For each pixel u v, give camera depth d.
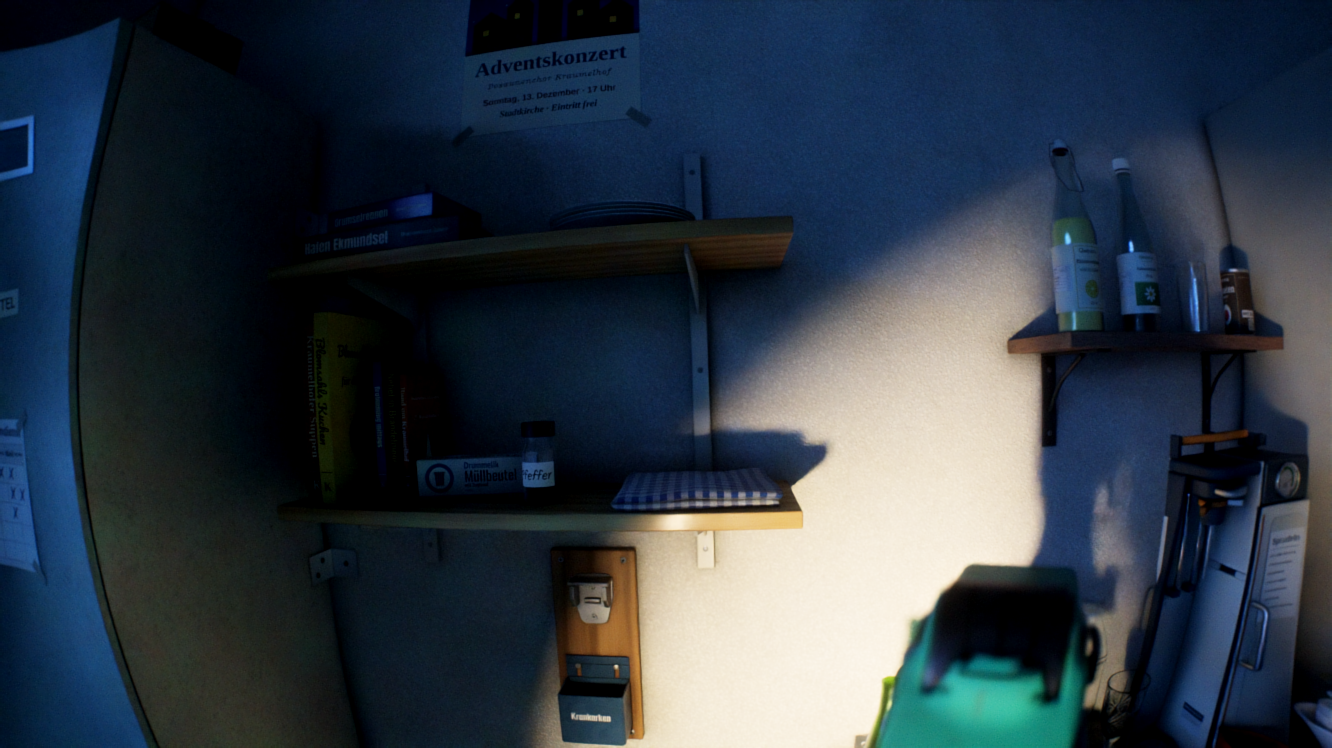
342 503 0.784
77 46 0.450
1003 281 0.852
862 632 0.896
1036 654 0.207
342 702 0.973
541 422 0.759
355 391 0.827
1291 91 0.574
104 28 0.443
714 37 0.892
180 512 0.659
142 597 0.555
